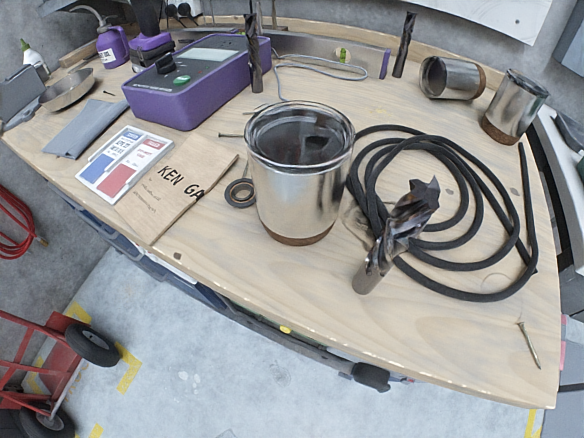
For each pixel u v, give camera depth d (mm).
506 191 251
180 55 367
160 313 1045
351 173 259
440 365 163
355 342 179
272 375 905
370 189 238
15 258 653
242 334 1001
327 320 190
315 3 483
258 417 810
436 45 441
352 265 216
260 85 371
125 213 247
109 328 990
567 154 285
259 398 853
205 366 922
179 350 955
